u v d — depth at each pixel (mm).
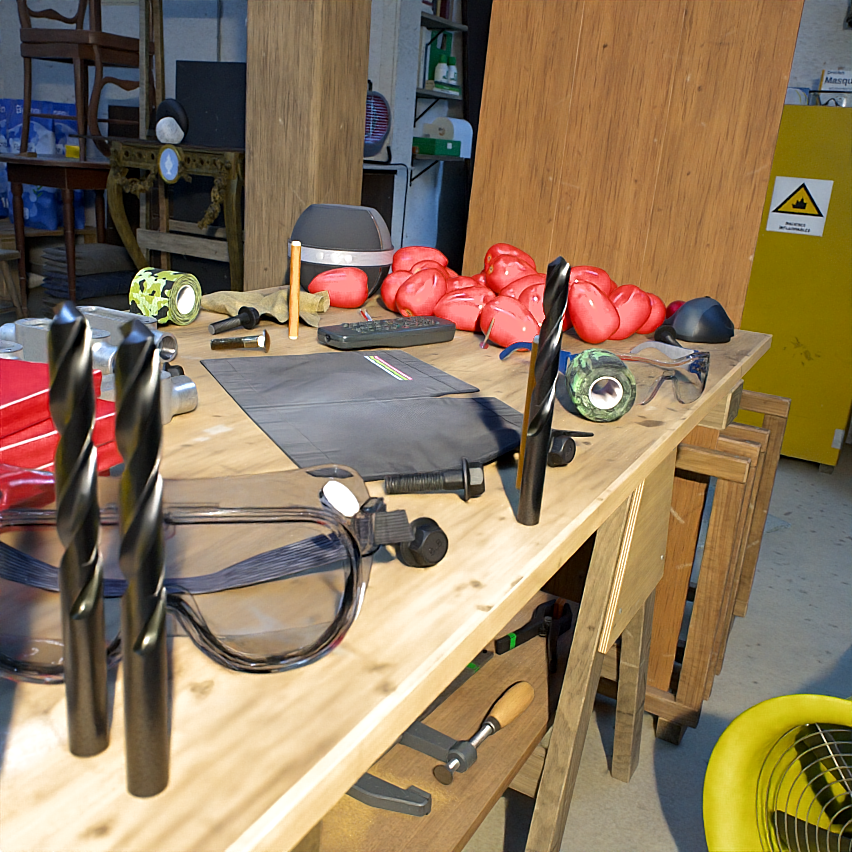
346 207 1143
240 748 298
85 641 274
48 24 4596
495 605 406
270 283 1390
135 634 254
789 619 1856
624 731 1276
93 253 3993
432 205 4912
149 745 266
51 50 3605
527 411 522
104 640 281
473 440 607
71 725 284
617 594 959
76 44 3542
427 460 576
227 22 4037
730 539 1303
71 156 3961
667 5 1287
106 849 252
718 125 1282
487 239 1491
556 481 566
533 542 474
